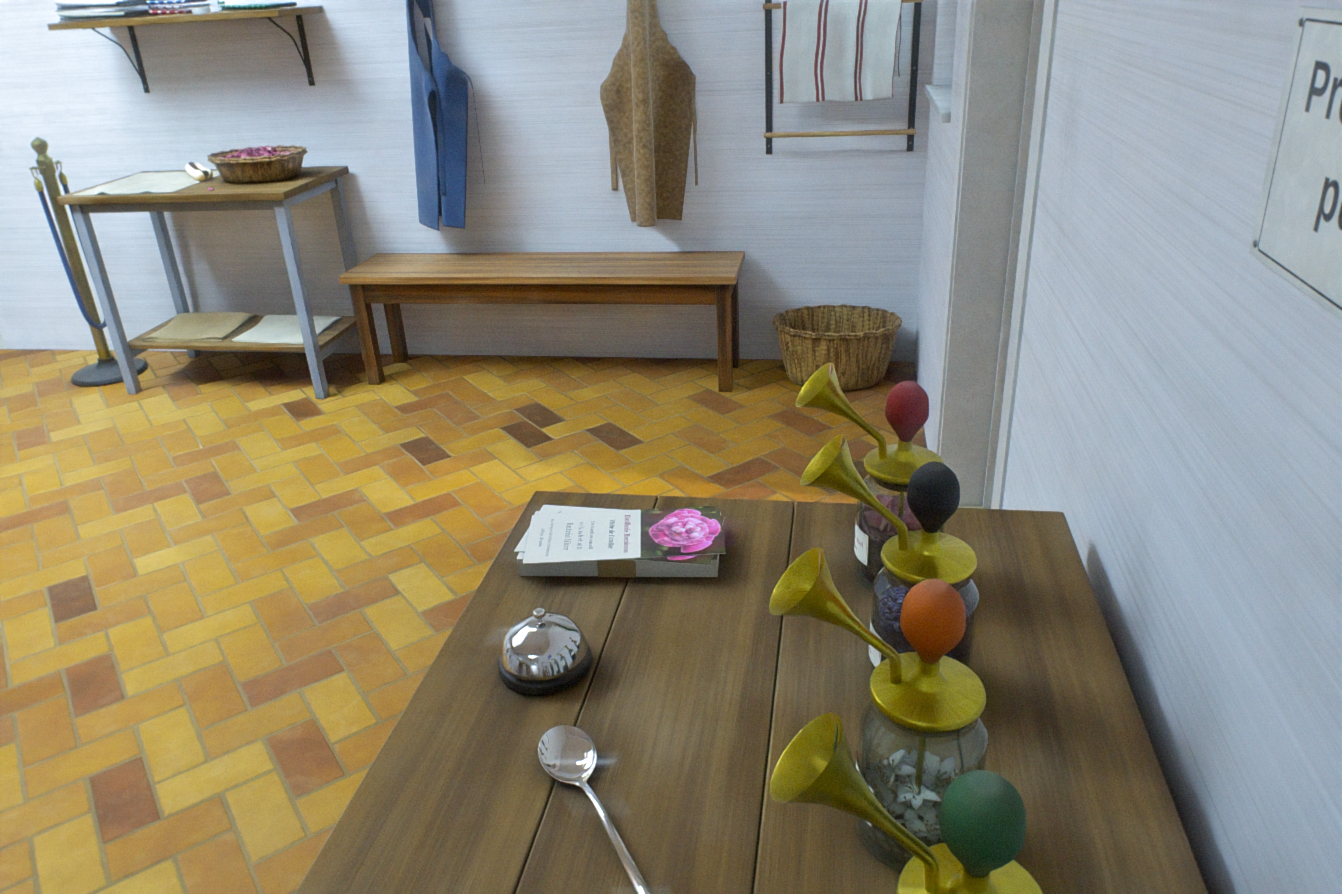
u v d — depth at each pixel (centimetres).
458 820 73.3
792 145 352.5
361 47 364.2
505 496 297.6
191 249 413.9
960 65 249.4
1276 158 63.9
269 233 404.3
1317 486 57.7
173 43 376.1
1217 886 70.4
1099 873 66.0
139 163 400.8
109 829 185.1
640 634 92.9
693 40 342.9
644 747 79.2
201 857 178.0
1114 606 99.0
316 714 212.1
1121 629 96.4
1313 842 56.7
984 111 232.3
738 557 104.1
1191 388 79.1
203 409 373.3
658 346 395.8
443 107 353.0
